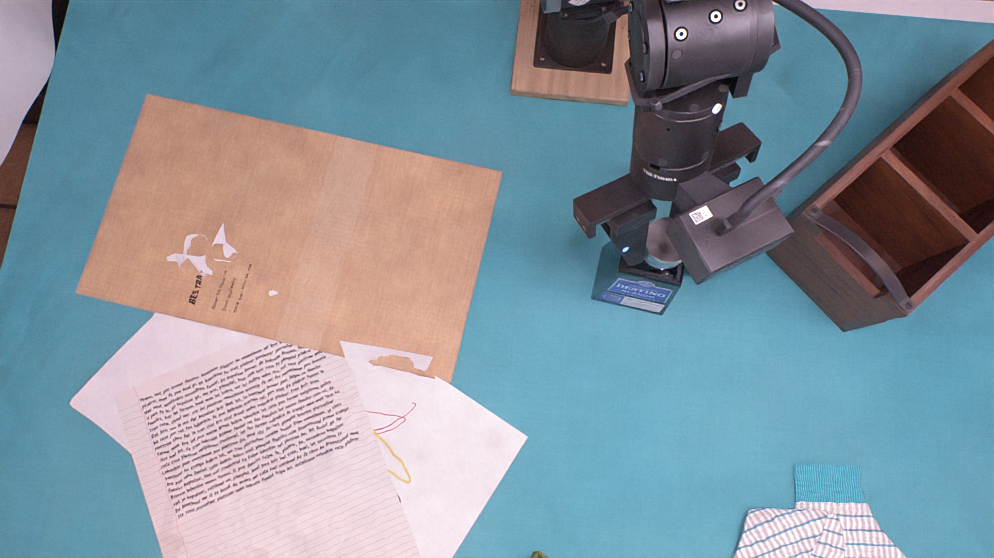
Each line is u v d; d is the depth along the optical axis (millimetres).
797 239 667
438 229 747
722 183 467
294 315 727
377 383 718
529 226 750
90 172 769
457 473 699
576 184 759
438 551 685
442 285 734
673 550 683
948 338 720
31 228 757
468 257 740
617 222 505
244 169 763
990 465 695
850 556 676
